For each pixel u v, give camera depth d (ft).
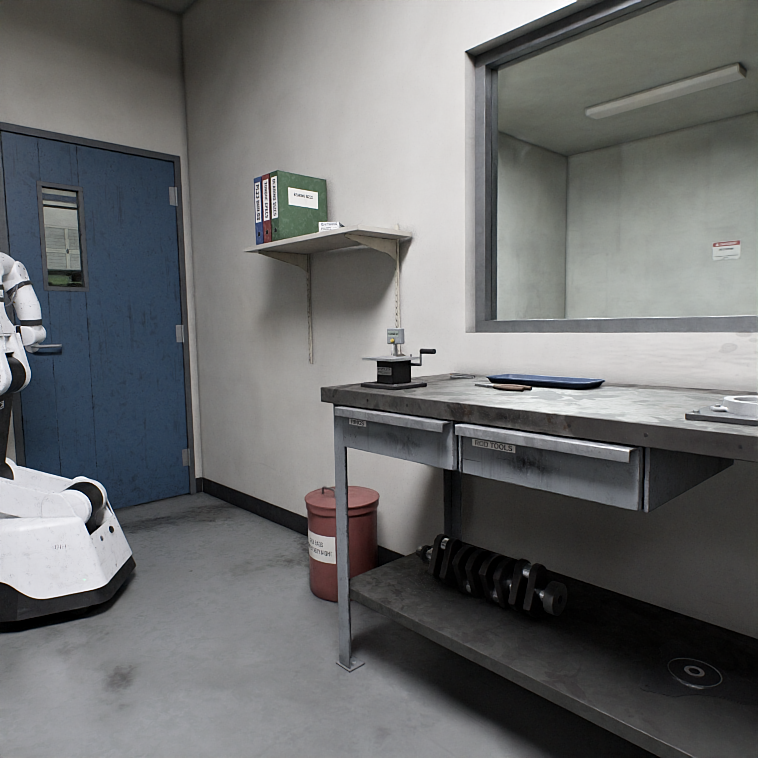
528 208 20.601
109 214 10.994
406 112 7.492
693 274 19.305
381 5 7.666
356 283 8.456
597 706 4.051
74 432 10.796
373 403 5.241
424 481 7.768
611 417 3.703
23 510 7.250
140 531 10.229
